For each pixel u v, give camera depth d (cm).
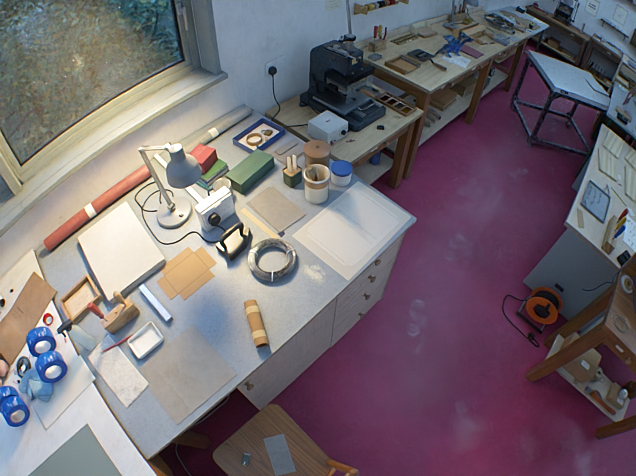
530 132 318.4
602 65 432.2
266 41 180.9
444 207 271.5
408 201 273.4
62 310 126.1
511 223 265.6
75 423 98.5
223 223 153.1
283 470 132.3
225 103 191.0
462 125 331.6
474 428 181.6
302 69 217.8
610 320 125.3
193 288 135.6
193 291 134.9
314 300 134.9
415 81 215.4
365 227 153.6
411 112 219.2
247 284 137.7
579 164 315.5
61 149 137.6
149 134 164.8
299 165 172.8
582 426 174.0
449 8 290.6
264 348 124.1
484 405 189.3
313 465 134.3
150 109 153.8
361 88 214.0
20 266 133.5
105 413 102.9
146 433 103.2
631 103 253.6
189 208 154.5
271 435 141.2
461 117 339.3
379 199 162.4
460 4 283.1
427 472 168.1
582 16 400.1
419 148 307.8
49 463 86.6
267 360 123.7
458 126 330.1
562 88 255.7
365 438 180.6
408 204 271.7
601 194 185.6
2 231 114.4
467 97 327.9
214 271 140.3
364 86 215.5
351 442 179.2
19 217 120.0
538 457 166.6
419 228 259.7
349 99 206.4
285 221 153.8
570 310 212.5
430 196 277.1
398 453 175.3
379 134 206.6
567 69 285.3
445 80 219.5
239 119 188.5
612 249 155.8
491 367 202.7
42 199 132.5
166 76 162.9
